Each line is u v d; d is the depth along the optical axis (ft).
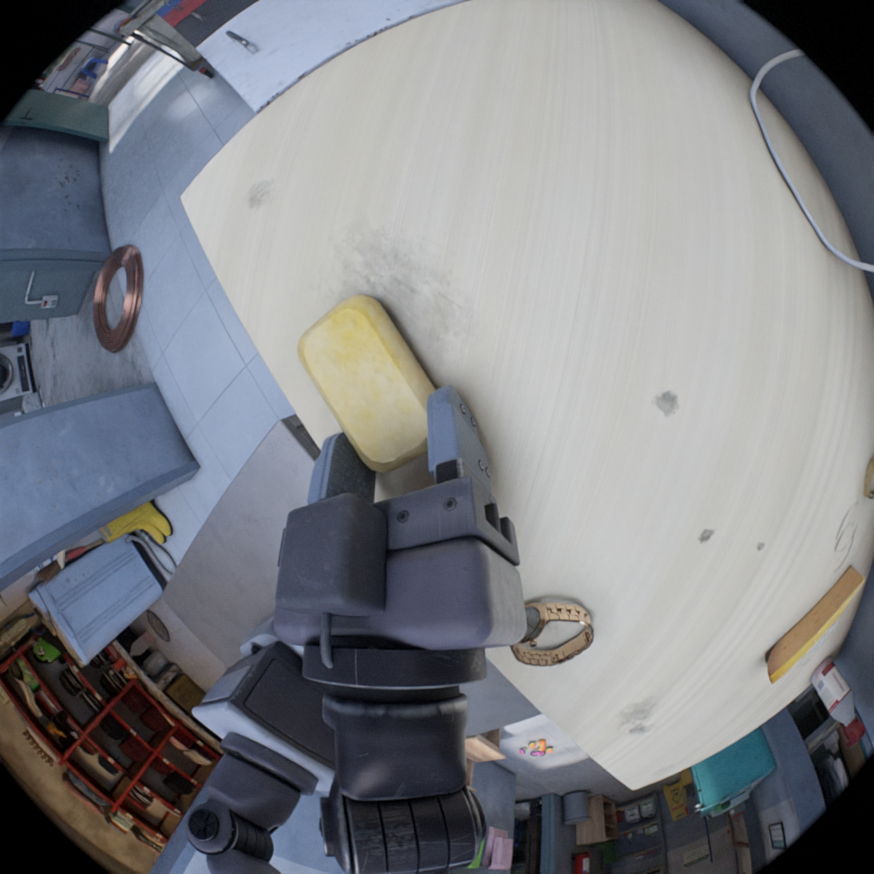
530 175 0.482
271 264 0.605
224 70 0.570
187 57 1.457
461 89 0.432
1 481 1.152
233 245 0.604
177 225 3.150
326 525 0.311
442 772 0.222
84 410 2.527
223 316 3.408
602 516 0.638
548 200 0.492
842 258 0.266
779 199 0.332
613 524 0.639
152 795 2.740
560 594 0.704
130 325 3.606
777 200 0.336
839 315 0.359
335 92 0.460
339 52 0.559
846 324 0.354
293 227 0.576
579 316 0.546
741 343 0.484
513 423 0.619
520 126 0.448
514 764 5.220
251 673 0.894
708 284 0.470
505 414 0.617
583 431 0.600
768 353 0.470
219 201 0.575
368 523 0.331
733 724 0.815
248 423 3.724
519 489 0.652
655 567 0.649
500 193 0.503
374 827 0.166
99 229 3.101
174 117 2.542
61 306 3.315
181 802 3.573
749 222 0.392
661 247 0.473
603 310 0.534
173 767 4.246
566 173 0.467
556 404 0.596
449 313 0.584
